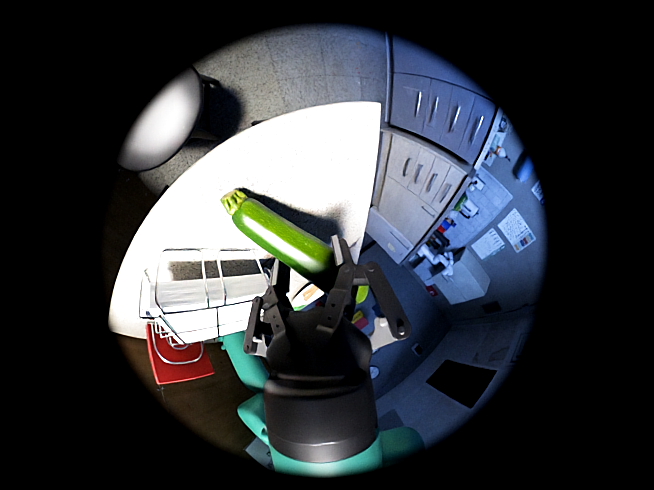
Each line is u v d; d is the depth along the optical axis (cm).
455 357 109.4
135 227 19.5
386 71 39.0
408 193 112.1
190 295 9.7
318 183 17.1
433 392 83.0
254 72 23.3
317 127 10.8
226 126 39.8
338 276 10.2
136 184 19.0
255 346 9.3
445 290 150.9
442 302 199.0
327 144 13.1
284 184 14.4
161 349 9.6
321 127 11.0
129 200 15.8
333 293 9.0
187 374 11.1
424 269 198.1
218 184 9.7
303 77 35.7
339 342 7.3
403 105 54.8
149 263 7.8
